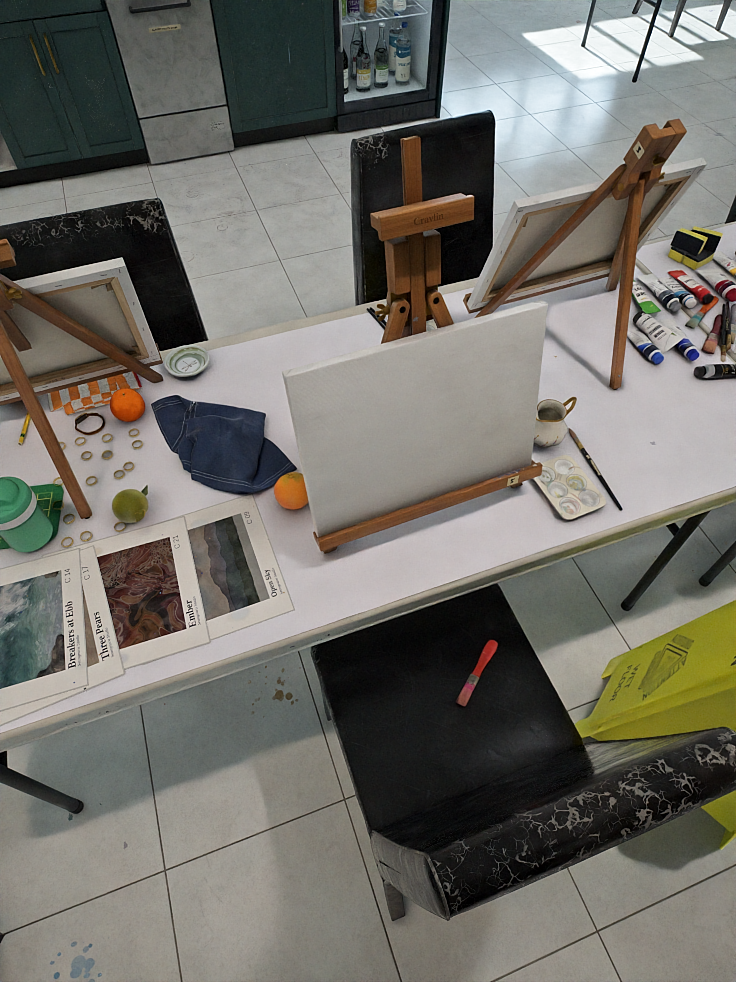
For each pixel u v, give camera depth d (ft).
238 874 4.732
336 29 10.227
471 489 3.491
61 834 4.891
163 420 4.142
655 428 4.103
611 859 4.782
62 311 3.485
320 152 11.175
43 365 3.883
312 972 4.387
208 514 3.720
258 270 9.143
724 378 4.378
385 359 2.836
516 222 3.673
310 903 4.623
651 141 3.256
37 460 3.965
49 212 10.060
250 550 3.575
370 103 11.327
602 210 3.996
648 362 4.475
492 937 4.501
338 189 10.453
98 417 4.176
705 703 3.802
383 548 3.575
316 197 10.300
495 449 3.451
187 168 10.858
